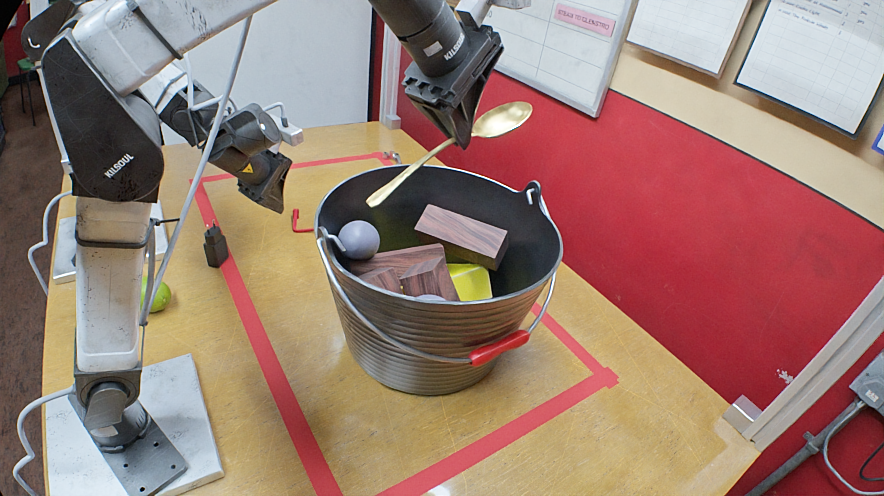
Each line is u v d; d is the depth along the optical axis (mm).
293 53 1562
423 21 369
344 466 528
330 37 1603
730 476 585
